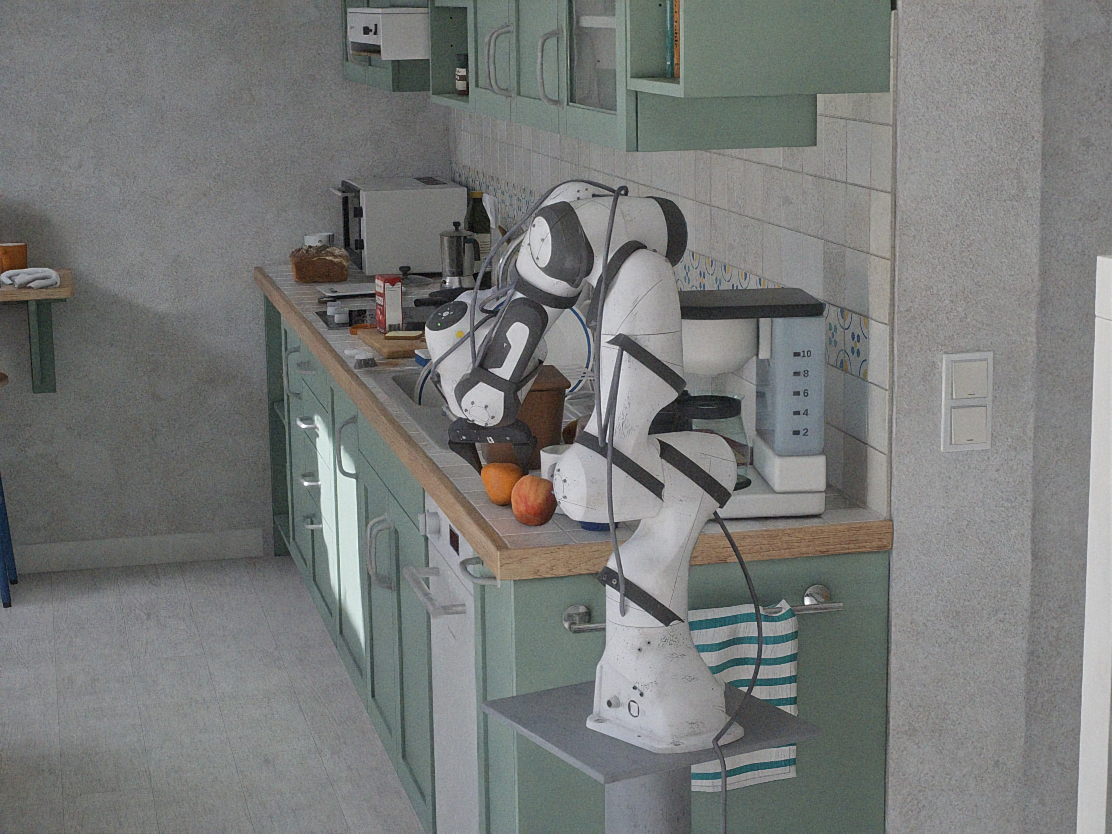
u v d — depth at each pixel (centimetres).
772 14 312.1
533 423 366.1
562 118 382.0
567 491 280.1
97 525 653.7
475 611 349.2
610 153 474.8
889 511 330.9
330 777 477.7
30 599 622.3
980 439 329.1
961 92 319.6
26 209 631.1
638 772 273.5
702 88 311.7
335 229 653.7
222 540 662.5
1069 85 334.3
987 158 322.6
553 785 326.5
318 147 647.7
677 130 343.7
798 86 315.1
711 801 333.2
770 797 335.4
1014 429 332.2
